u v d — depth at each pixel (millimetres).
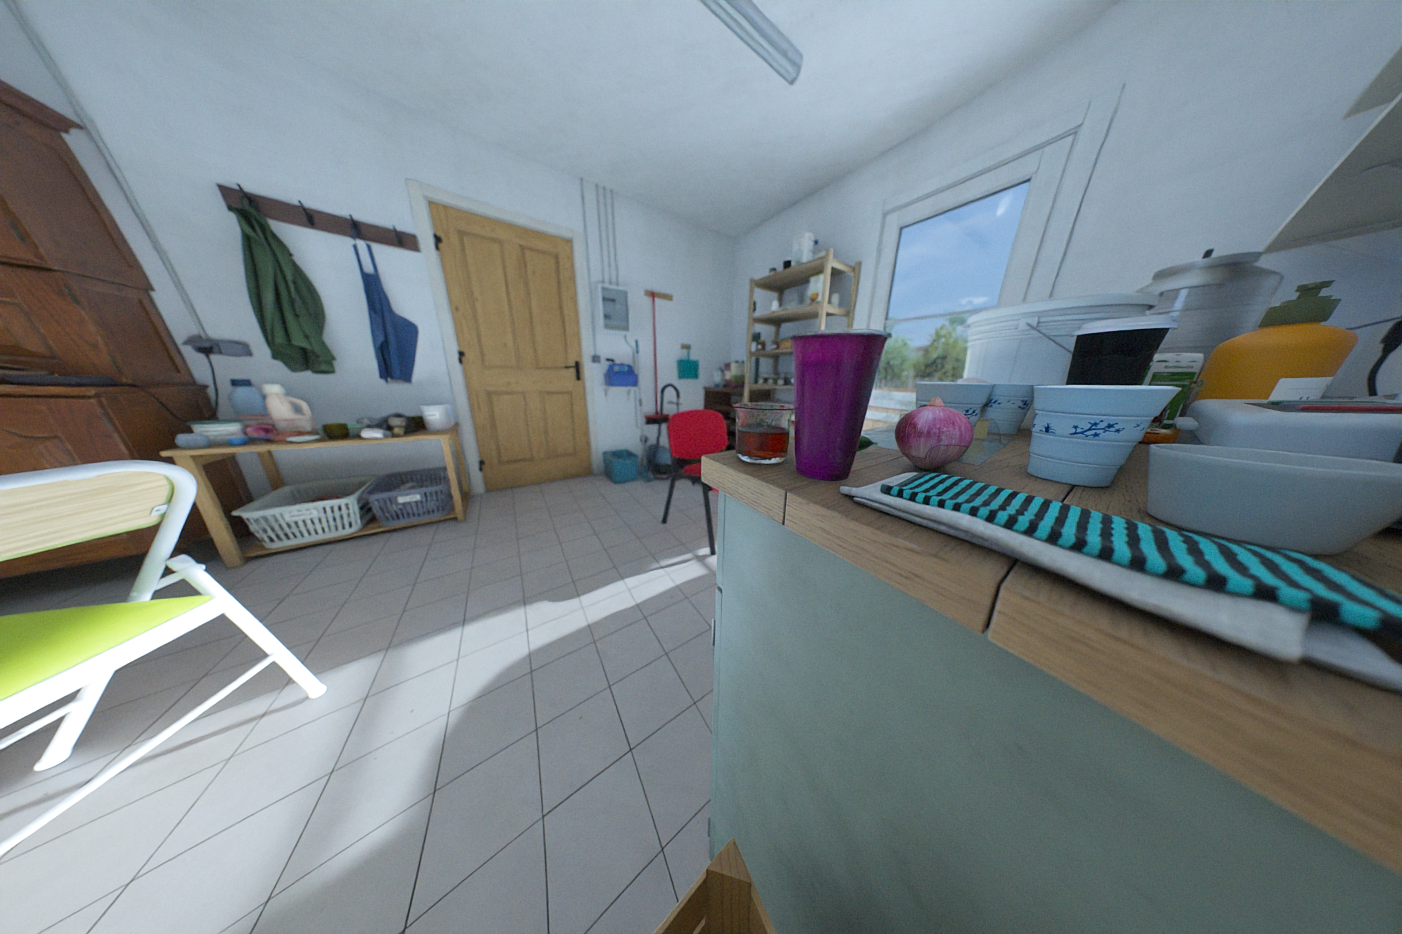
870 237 2164
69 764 857
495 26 1421
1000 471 361
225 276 1656
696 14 1330
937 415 324
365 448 2038
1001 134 1617
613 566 1576
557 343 2543
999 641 167
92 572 1543
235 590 1397
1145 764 143
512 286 2293
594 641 1138
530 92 1709
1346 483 187
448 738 844
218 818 735
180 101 1538
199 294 1631
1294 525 200
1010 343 676
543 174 2267
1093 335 502
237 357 1717
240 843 698
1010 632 163
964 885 213
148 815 753
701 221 2991
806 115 1783
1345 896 120
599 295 2559
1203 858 138
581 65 1552
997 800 190
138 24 1482
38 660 650
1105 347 492
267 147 1655
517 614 1256
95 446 1323
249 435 1559
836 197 2348
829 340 268
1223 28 1204
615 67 1551
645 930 576
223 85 1580
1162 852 145
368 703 933
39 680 636
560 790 743
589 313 2632
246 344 1715
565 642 1131
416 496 1856
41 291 1309
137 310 1514
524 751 815
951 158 1780
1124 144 1348
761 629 360
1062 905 175
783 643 331
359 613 1259
